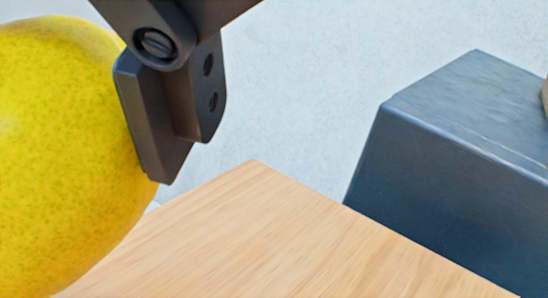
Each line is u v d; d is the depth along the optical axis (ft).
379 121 1.301
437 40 3.184
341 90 3.582
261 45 3.784
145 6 0.293
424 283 1.022
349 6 3.397
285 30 3.663
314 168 3.840
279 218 1.093
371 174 1.348
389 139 1.300
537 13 2.852
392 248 1.104
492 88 1.775
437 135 1.239
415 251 1.117
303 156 3.858
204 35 0.322
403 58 3.319
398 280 1.010
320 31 3.541
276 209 1.119
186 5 0.308
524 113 1.609
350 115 3.599
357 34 3.423
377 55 3.397
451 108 1.412
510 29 2.953
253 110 3.959
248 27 3.796
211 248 0.948
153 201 4.685
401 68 3.343
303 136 3.815
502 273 1.243
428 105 1.374
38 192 0.373
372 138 1.321
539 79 2.229
